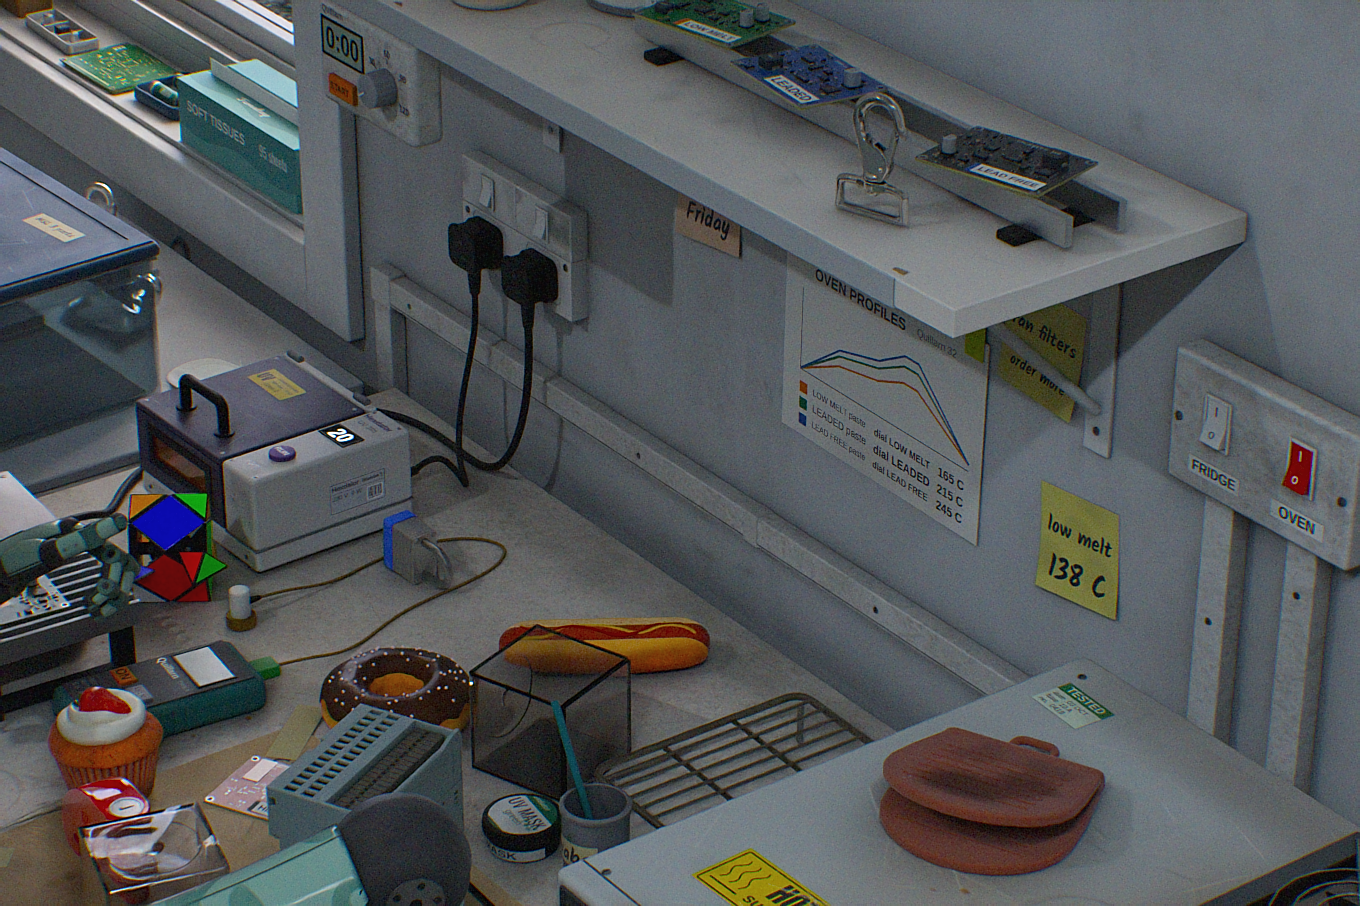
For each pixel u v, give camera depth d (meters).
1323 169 1.895
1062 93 2.059
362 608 2.507
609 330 2.563
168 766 2.320
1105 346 2.087
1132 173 2.004
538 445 2.699
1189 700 2.096
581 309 2.574
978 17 2.104
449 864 1.697
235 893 1.691
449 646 2.459
